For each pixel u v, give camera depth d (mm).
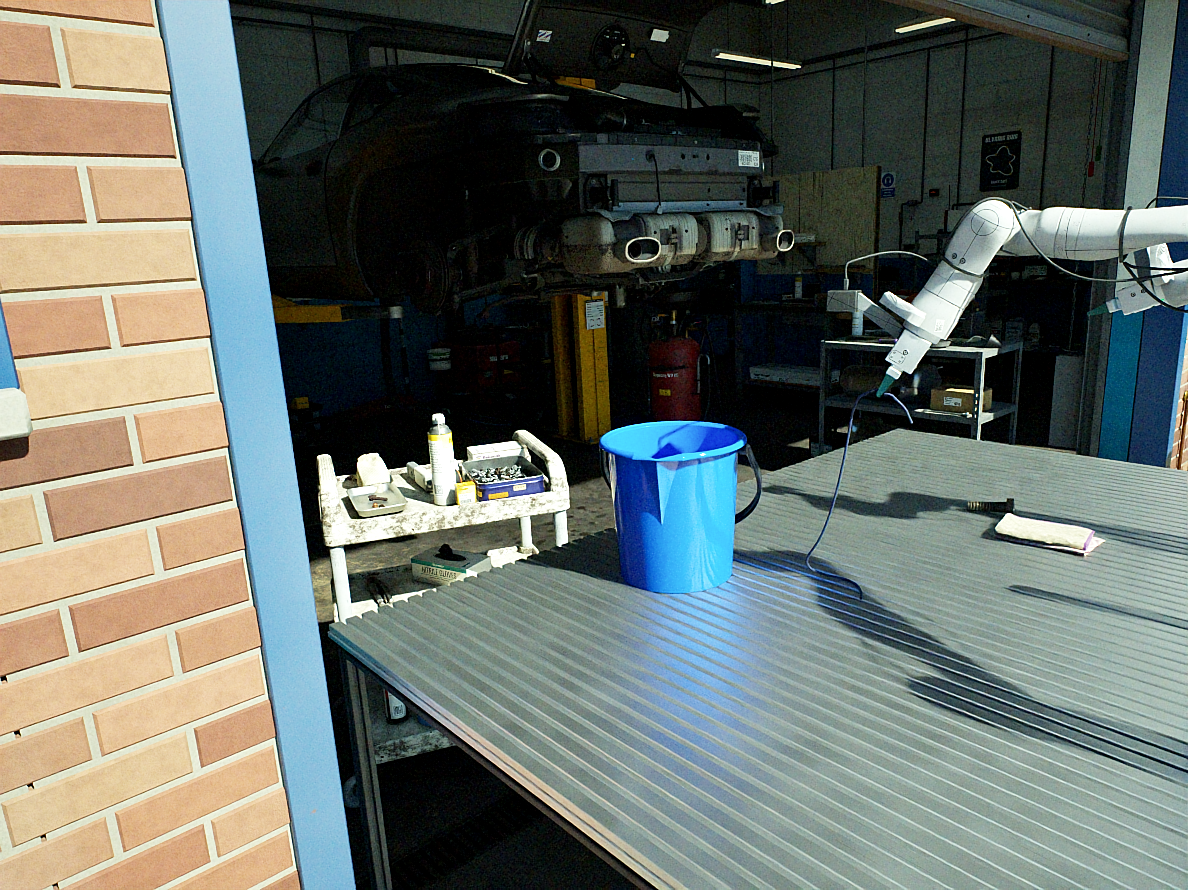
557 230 3280
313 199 4108
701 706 1149
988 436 6069
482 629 1424
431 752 2620
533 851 2173
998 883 818
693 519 1472
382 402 7844
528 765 1039
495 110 3108
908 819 912
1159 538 1660
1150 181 3959
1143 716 1083
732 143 3514
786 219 7603
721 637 1342
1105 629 1305
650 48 3736
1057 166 8643
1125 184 4043
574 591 1545
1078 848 867
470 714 1158
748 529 1824
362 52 7021
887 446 2438
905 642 1297
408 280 3721
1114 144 4085
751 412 7268
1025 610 1381
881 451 2388
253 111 6995
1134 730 1048
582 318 6042
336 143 3958
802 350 7756
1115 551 1602
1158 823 890
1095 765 990
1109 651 1246
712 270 11062
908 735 1071
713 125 3863
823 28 10270
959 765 998
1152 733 1040
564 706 1166
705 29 10299
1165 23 3796
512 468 2562
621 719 1128
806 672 1223
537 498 2341
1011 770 984
